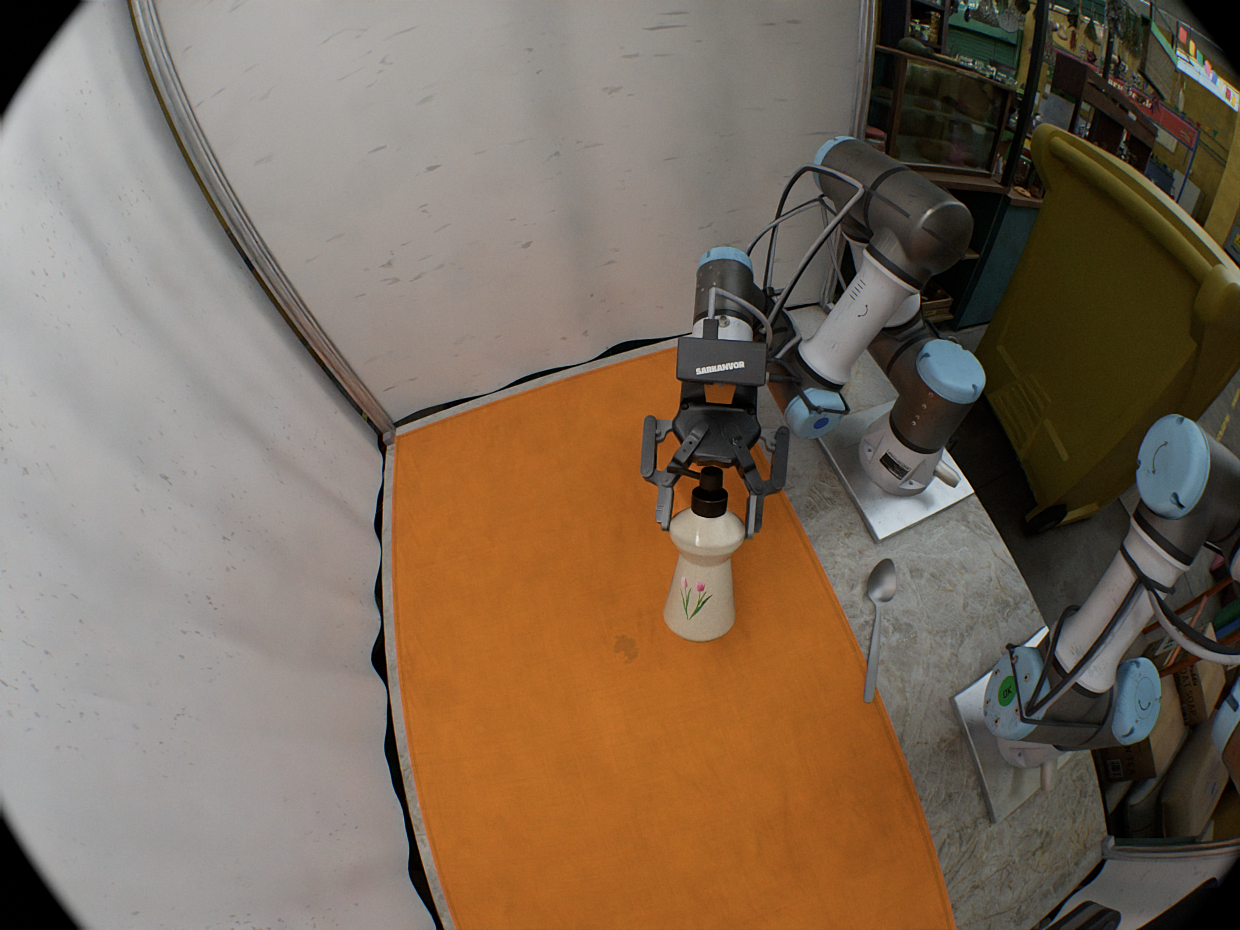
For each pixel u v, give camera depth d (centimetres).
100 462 16.2
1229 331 28.6
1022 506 132.3
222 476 32.2
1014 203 118.7
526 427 70.4
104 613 13.6
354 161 37.6
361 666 47.6
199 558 26.7
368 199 42.5
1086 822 22.3
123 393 19.5
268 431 42.1
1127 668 19.4
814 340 38.7
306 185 37.5
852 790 36.6
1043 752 27.1
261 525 37.1
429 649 51.7
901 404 47.6
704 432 38.3
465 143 41.8
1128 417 69.6
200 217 28.8
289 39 21.0
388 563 59.5
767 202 60.3
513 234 54.4
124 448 19.1
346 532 52.8
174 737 16.3
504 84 36.4
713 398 36.9
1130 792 44.3
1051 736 21.1
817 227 65.5
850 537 53.8
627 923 30.8
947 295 173.4
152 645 17.6
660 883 33.6
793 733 41.7
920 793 34.3
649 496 60.9
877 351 49.5
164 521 22.9
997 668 29.3
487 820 39.0
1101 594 19.9
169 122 37.2
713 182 55.2
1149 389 59.6
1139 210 41.6
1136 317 60.3
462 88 35.7
